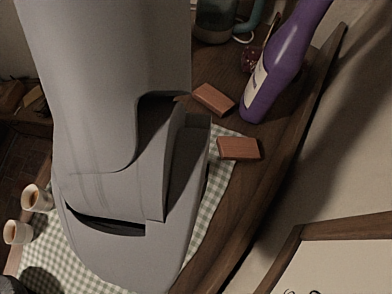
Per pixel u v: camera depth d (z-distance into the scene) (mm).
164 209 64
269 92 115
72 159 59
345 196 67
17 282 388
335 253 69
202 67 185
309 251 99
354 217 50
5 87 600
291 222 149
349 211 63
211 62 172
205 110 225
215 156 251
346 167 64
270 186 186
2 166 1372
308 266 96
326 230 77
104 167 56
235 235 257
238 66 155
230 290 243
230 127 221
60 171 67
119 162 52
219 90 197
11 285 367
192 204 57
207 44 153
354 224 50
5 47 371
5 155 1309
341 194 72
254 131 205
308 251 100
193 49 170
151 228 74
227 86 186
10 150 1315
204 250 306
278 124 178
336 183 78
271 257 171
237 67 157
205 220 291
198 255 312
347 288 53
